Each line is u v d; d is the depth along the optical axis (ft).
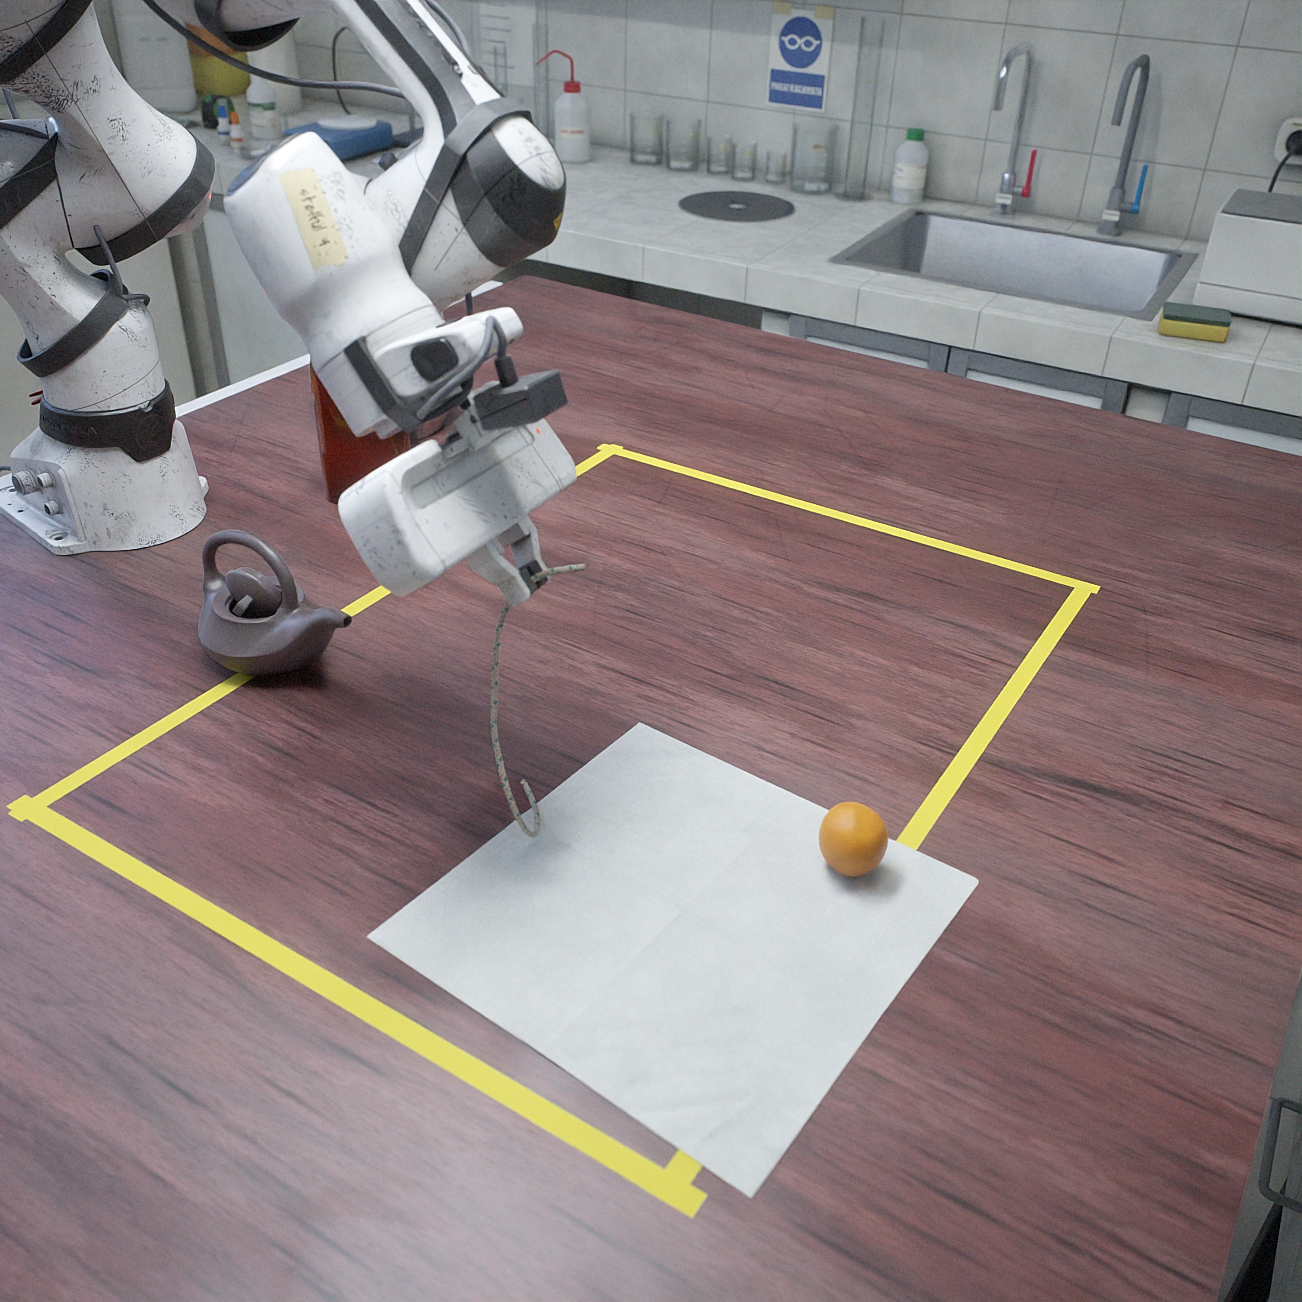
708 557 4.214
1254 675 3.725
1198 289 6.458
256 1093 2.432
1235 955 2.802
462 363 2.517
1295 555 4.343
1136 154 7.597
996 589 4.095
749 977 2.703
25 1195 2.245
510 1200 2.262
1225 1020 2.650
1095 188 7.796
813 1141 2.379
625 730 3.415
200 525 4.294
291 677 3.574
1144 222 7.752
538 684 3.580
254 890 2.879
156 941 2.744
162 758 3.260
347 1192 2.266
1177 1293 2.158
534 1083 2.468
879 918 2.858
